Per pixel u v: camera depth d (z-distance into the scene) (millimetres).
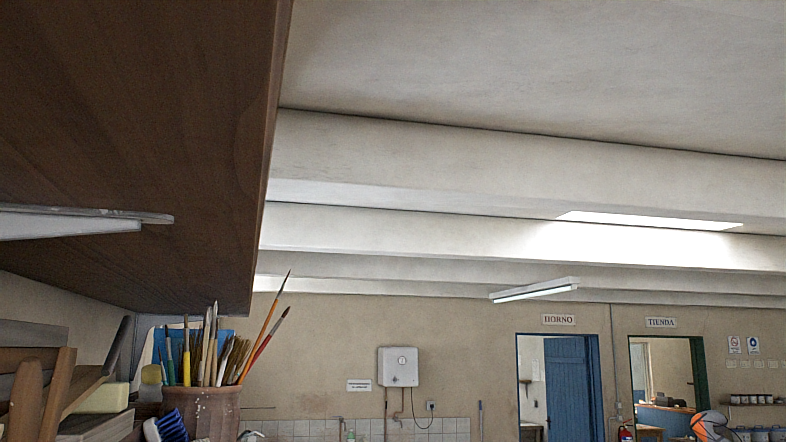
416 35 1257
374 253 2828
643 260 3088
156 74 167
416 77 1452
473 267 4030
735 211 1935
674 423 9810
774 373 6989
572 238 3015
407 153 1699
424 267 3945
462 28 1228
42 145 228
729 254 3227
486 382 6121
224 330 1302
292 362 5702
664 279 4373
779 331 7137
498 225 2931
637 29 1223
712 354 6843
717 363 6832
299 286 4808
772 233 3283
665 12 1161
